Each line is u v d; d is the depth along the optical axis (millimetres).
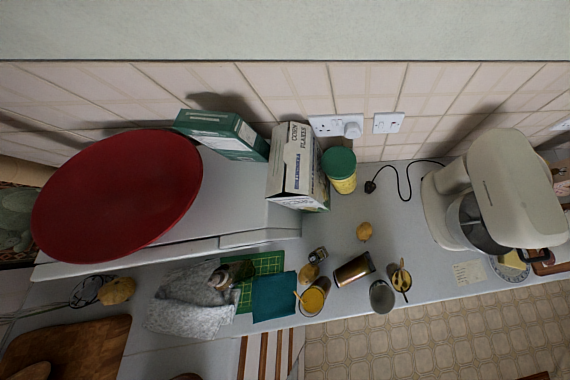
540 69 355
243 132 319
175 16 215
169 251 340
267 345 683
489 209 410
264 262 566
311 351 1187
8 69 245
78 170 324
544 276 628
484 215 429
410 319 1300
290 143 367
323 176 544
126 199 351
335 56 286
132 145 354
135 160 360
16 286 478
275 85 319
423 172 733
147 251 337
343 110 405
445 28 264
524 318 1366
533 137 676
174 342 483
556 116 542
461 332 1299
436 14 245
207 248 348
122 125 371
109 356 440
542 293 1441
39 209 289
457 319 1325
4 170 298
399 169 729
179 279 501
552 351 1306
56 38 223
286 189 332
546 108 492
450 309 1344
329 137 509
